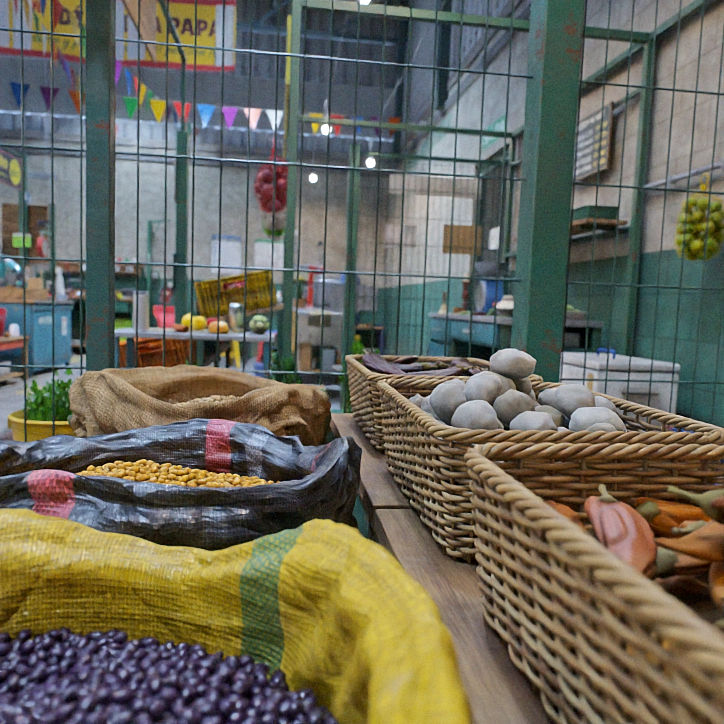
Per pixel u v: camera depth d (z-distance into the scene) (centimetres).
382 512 60.9
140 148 976.7
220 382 107.8
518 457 42.2
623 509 35.1
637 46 306.1
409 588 27.7
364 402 92.0
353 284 467.2
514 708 31.7
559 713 30.7
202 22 645.2
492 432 46.5
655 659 20.6
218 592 36.2
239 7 985.7
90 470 61.7
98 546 37.7
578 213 320.8
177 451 72.2
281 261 1020.1
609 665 23.4
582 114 373.1
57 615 36.3
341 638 30.0
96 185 107.5
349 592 29.3
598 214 312.6
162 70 974.7
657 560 32.4
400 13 280.9
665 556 32.4
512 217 481.1
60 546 36.8
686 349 272.8
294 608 33.7
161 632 37.1
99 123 106.7
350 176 459.6
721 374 251.0
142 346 290.6
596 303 350.9
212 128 997.2
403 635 25.4
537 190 123.3
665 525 41.4
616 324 329.6
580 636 26.1
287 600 33.8
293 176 281.3
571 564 26.2
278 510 48.5
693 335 268.4
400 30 916.8
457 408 55.7
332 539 33.3
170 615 36.9
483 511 38.4
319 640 31.5
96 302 109.3
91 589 36.6
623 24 330.5
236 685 29.5
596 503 35.9
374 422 84.7
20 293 654.1
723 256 251.6
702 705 18.0
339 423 105.6
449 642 23.7
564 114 122.5
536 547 30.3
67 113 970.9
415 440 55.7
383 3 914.8
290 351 288.3
